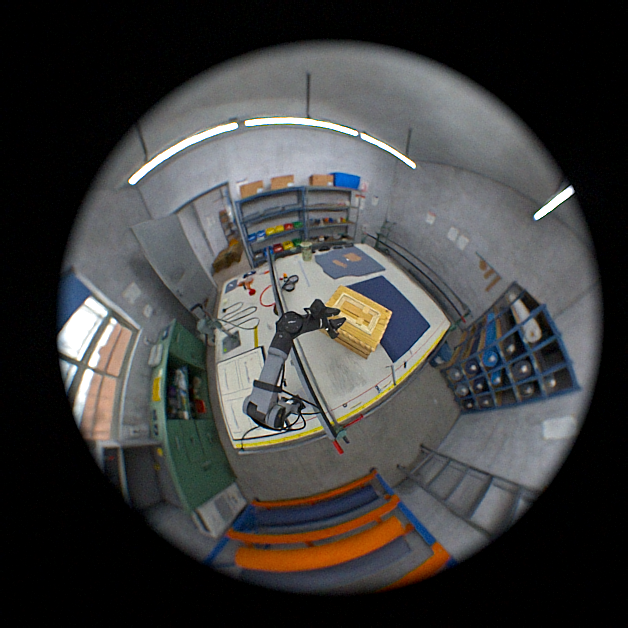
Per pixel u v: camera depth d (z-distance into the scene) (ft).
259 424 0.696
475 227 2.411
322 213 7.043
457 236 4.008
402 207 6.711
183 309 4.217
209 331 1.709
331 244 9.692
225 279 8.339
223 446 2.018
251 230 5.722
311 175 3.919
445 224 4.367
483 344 2.594
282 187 3.774
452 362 4.401
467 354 3.496
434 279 7.500
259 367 2.112
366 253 5.013
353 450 2.866
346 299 2.150
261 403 0.665
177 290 2.689
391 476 1.773
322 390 2.041
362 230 9.566
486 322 3.400
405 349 2.507
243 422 1.399
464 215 2.657
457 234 3.929
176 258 2.397
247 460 1.982
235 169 1.909
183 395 1.828
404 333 2.751
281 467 2.155
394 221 8.376
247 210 4.497
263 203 4.686
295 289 3.466
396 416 3.612
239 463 1.738
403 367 2.281
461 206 2.449
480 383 2.073
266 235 5.741
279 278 3.529
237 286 3.586
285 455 2.567
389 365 2.322
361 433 3.316
